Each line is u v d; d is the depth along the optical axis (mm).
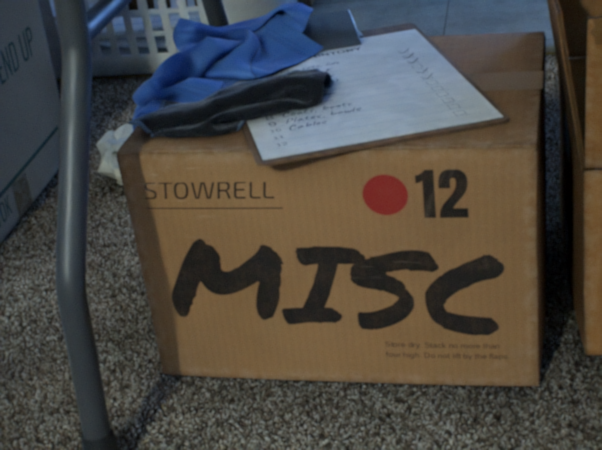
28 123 1548
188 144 1022
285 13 1228
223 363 1115
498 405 1042
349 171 985
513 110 1007
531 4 2108
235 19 1905
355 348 1073
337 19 1228
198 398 1106
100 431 988
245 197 1020
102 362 1190
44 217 1516
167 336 1116
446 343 1048
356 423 1044
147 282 1090
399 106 1034
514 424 1019
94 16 964
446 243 999
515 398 1046
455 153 956
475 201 974
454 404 1050
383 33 1236
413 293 1030
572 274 1158
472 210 978
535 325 1021
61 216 925
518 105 1016
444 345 1050
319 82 1052
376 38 1219
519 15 2057
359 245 1018
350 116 1026
